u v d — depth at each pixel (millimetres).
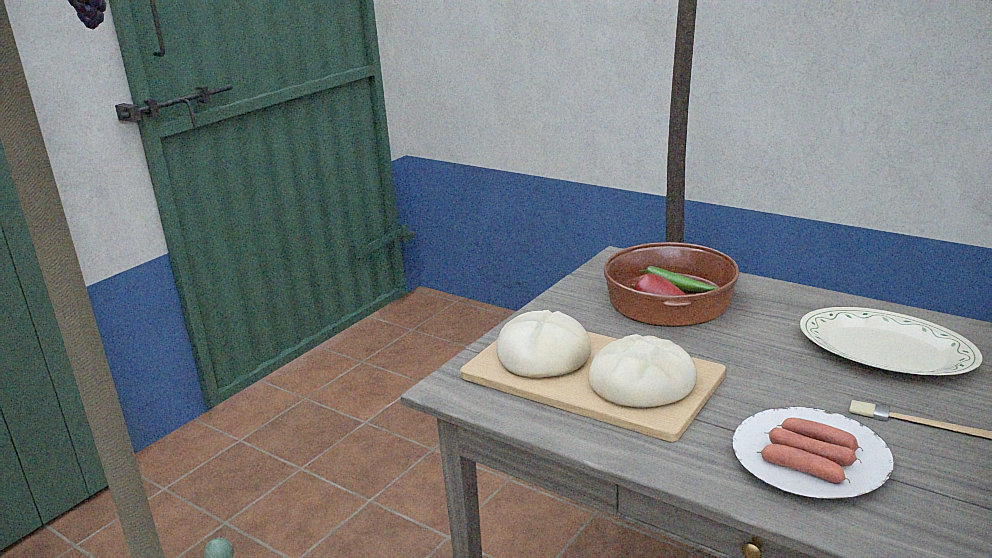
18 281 2303
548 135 3191
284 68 3013
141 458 2818
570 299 1993
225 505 2573
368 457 2751
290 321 3267
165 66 2621
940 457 1388
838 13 2446
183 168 2744
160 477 2718
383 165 3504
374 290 3630
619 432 1504
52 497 2514
